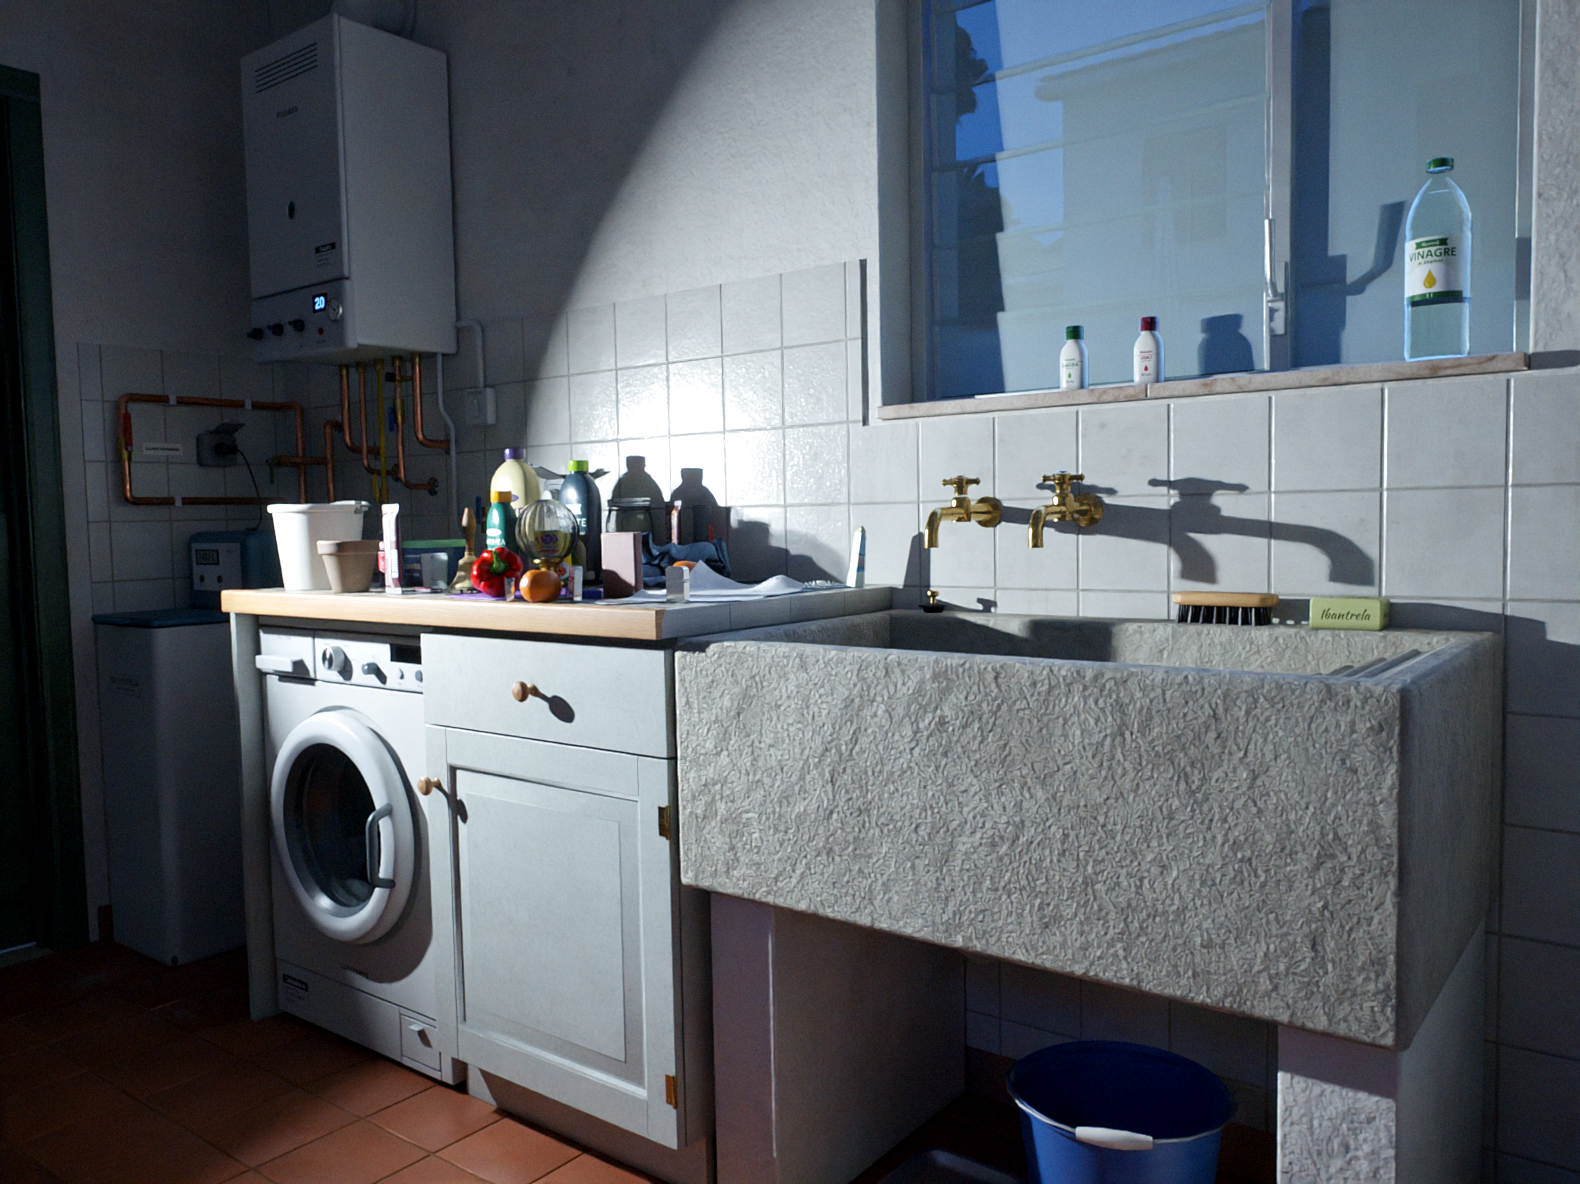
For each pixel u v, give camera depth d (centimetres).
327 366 324.0
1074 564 195.9
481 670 198.0
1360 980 117.1
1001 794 140.0
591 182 259.4
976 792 142.0
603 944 184.2
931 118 221.8
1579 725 154.8
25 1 285.3
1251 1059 183.3
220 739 290.0
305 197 272.0
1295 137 183.6
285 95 274.4
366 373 313.2
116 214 302.5
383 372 308.6
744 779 164.0
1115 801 131.4
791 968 172.7
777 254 229.9
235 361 326.6
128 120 304.2
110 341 302.1
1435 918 124.8
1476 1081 158.8
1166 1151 149.3
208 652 287.2
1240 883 123.6
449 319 286.5
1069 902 135.5
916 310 223.5
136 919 292.5
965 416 207.4
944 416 210.0
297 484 336.7
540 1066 195.1
